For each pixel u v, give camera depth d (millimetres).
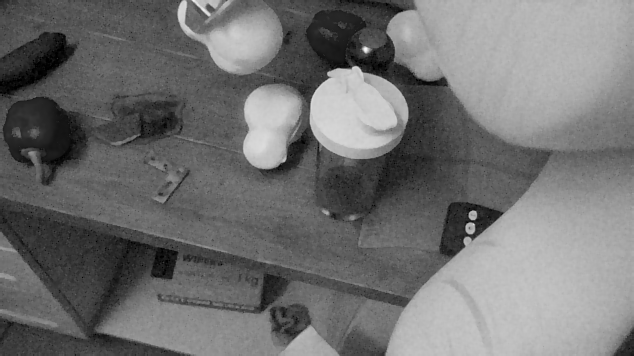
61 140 723
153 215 730
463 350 247
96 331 1412
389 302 738
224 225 734
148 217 727
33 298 1181
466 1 168
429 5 195
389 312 824
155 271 1325
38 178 719
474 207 756
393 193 788
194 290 1361
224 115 826
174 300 1437
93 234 1257
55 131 708
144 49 874
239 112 832
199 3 569
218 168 778
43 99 726
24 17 880
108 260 1392
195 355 1402
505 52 154
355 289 726
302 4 967
